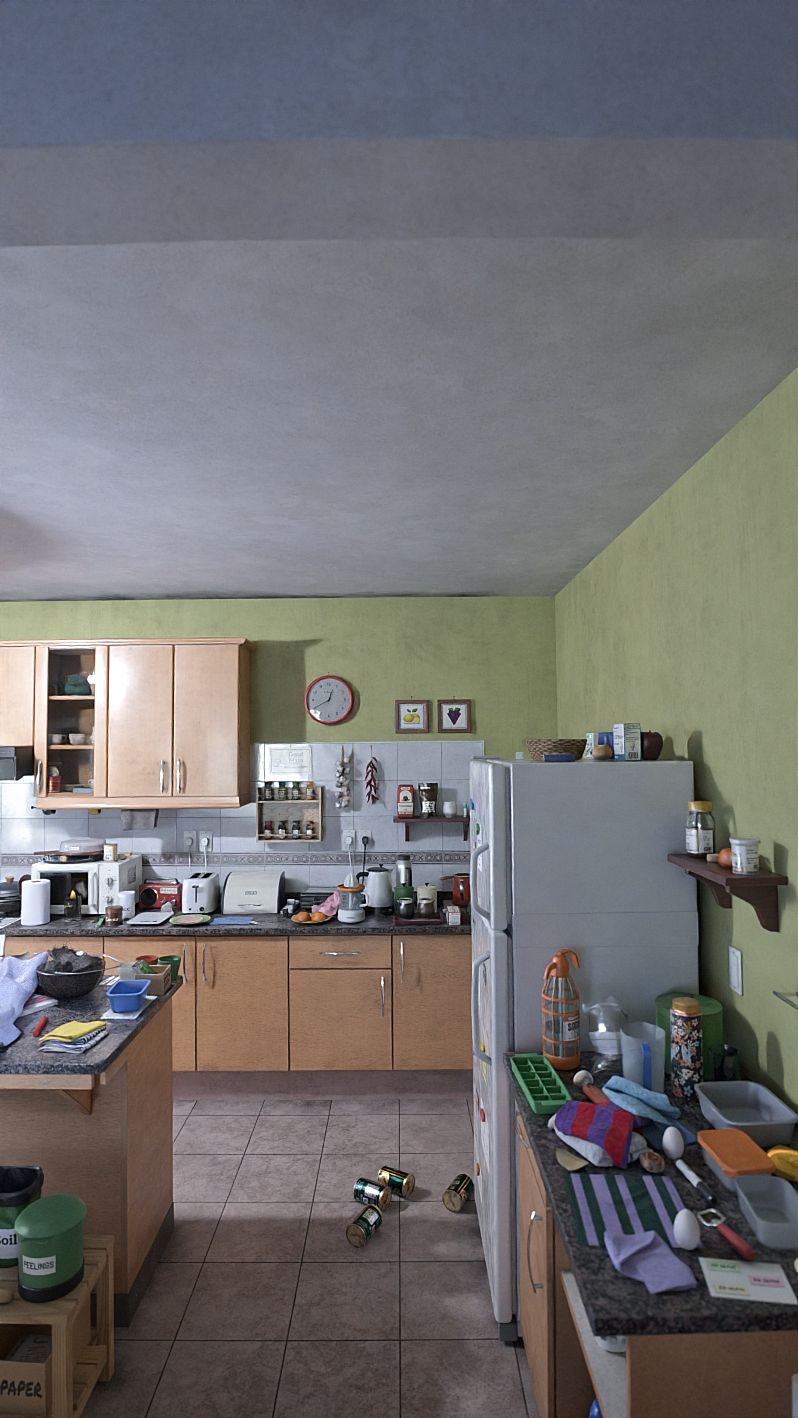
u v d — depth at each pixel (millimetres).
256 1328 2137
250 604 4214
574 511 2670
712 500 2092
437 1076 3564
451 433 1986
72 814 4141
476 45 758
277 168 790
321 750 4161
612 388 1735
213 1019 3516
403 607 4213
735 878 1699
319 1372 1980
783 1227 1293
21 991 2270
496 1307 2067
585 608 3530
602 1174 1471
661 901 2125
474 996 2141
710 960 2131
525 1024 2106
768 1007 1791
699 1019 1788
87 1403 1877
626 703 2909
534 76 756
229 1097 3558
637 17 759
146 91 755
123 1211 2159
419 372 1655
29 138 752
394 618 4209
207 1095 3559
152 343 1519
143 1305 2226
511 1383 1938
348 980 3526
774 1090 1759
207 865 4125
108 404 1790
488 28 759
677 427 1953
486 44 758
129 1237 2172
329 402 1797
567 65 756
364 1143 3162
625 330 1487
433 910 3639
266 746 4162
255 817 4140
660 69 756
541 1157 1536
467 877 3894
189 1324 2151
